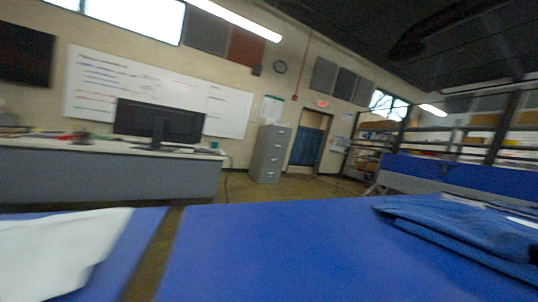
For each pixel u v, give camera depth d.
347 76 3.533
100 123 2.043
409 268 0.223
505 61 2.989
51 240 0.161
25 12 1.636
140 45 2.051
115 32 1.933
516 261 0.238
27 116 1.745
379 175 2.348
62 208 1.091
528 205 1.365
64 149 0.773
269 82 2.866
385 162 2.508
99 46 1.902
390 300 0.169
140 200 1.357
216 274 0.170
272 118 3.027
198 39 2.255
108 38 1.919
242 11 2.456
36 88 1.767
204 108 2.498
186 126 1.070
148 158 0.924
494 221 0.354
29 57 1.649
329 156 3.871
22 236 0.163
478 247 0.274
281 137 2.414
